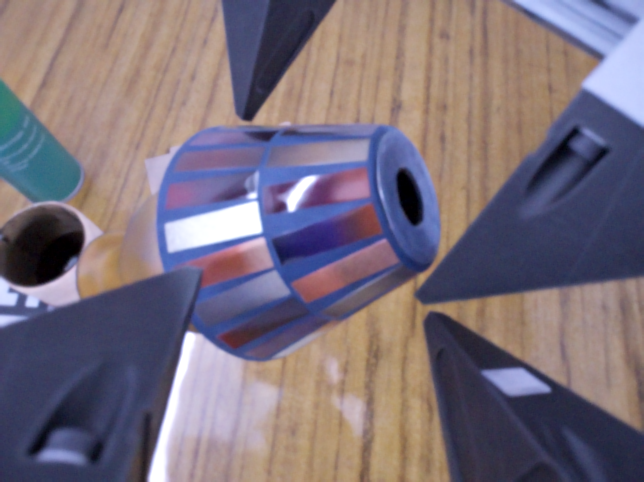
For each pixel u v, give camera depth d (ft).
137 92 1.708
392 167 0.367
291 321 0.392
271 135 0.401
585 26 0.293
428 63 1.786
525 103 1.720
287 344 0.427
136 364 0.212
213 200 0.374
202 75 1.744
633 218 0.258
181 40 1.809
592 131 0.259
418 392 1.318
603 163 0.260
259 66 0.462
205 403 1.297
